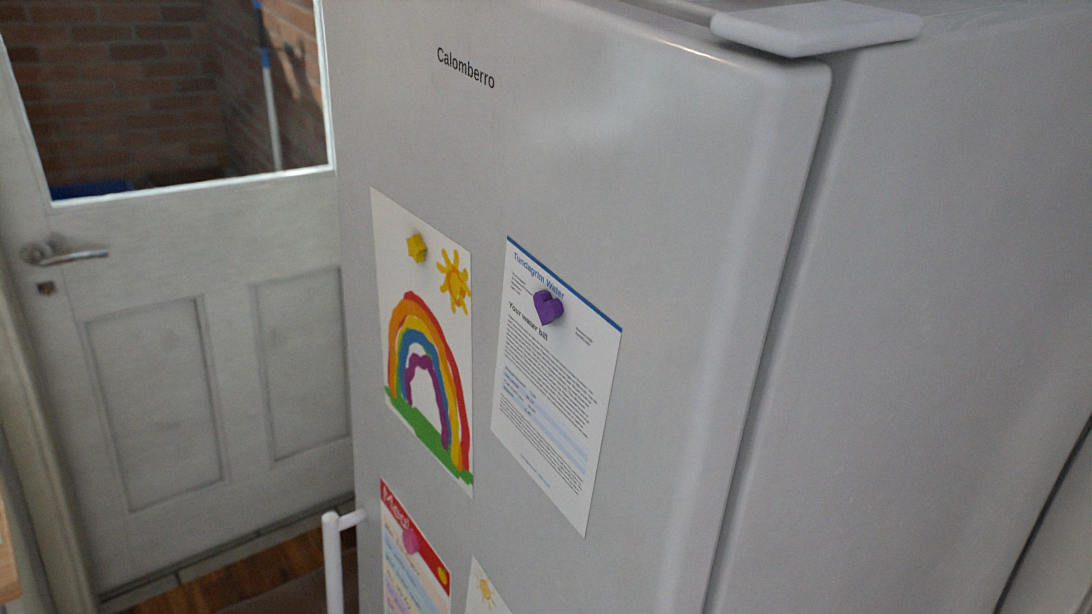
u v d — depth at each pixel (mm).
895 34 439
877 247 534
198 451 2307
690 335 498
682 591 600
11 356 1717
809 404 583
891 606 889
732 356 496
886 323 591
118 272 1942
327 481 2606
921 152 509
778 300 518
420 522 988
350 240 956
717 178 448
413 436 940
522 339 672
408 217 802
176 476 2306
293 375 2368
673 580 588
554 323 624
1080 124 609
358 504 1190
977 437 803
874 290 559
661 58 462
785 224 464
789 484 623
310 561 2453
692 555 585
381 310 927
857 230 511
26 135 1729
